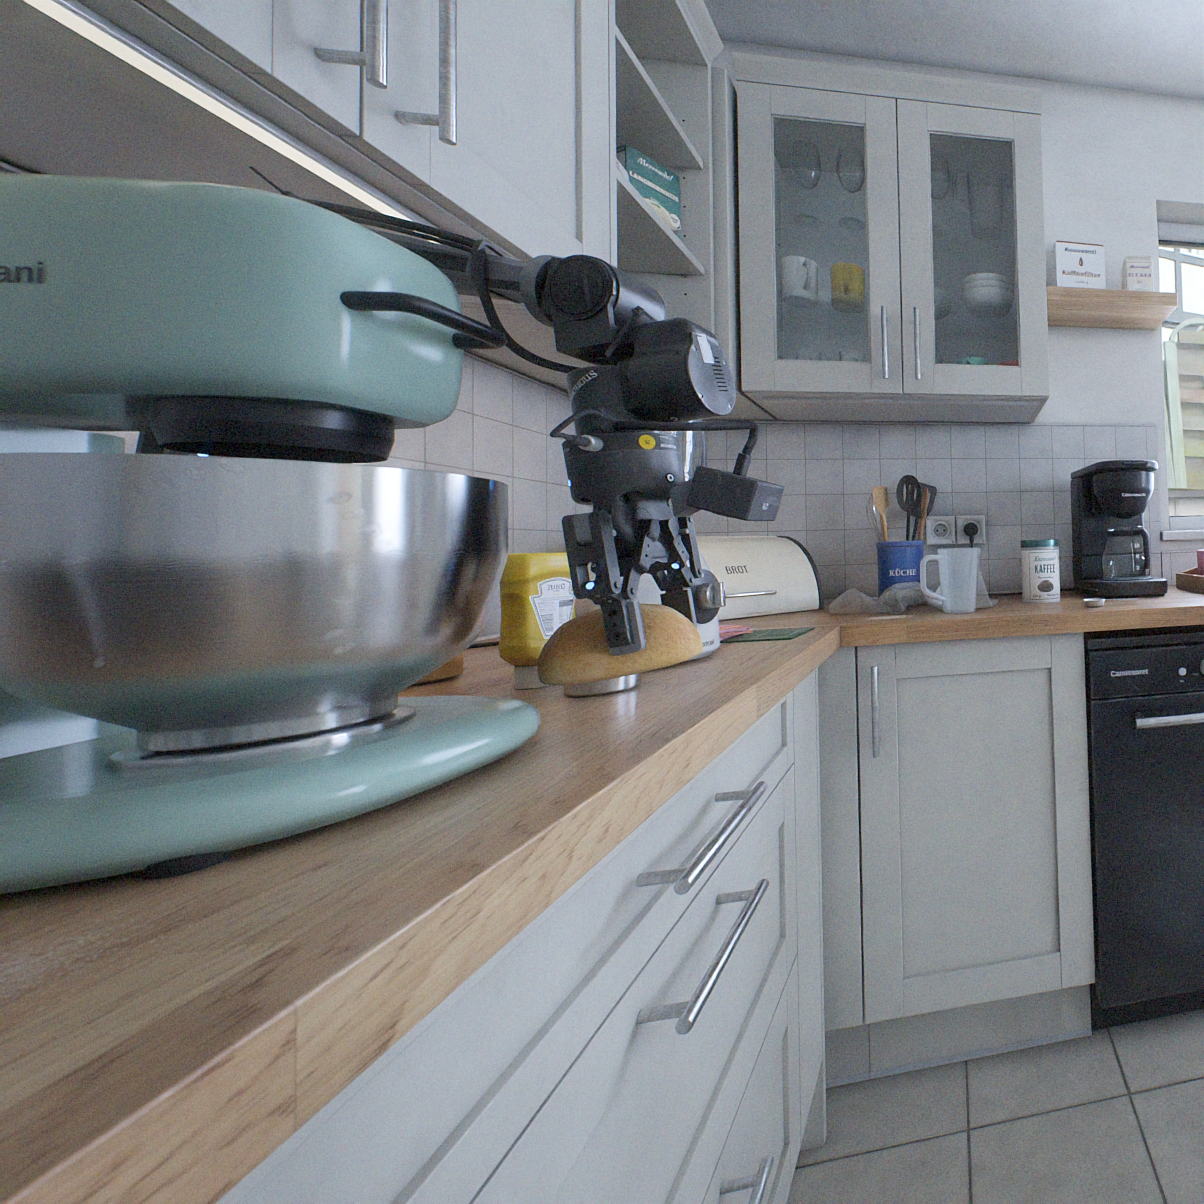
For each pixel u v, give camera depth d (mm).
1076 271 1779
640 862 491
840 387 1423
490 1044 330
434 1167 286
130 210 313
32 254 305
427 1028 291
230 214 322
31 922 238
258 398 335
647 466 466
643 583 738
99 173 565
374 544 335
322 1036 197
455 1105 306
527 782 373
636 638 448
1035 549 1448
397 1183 274
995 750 1224
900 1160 1042
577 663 443
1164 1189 982
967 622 1176
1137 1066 1214
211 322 317
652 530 473
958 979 1185
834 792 1153
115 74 455
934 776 1199
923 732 1198
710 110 1346
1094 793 1243
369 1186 261
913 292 1465
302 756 322
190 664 295
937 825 1196
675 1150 537
